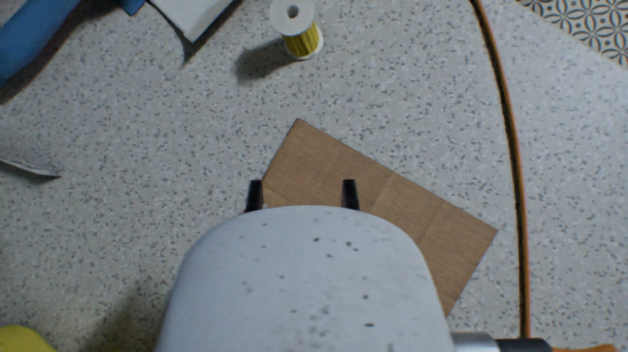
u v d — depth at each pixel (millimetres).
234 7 303
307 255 87
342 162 281
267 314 76
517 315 262
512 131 266
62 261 311
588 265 258
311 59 292
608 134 261
